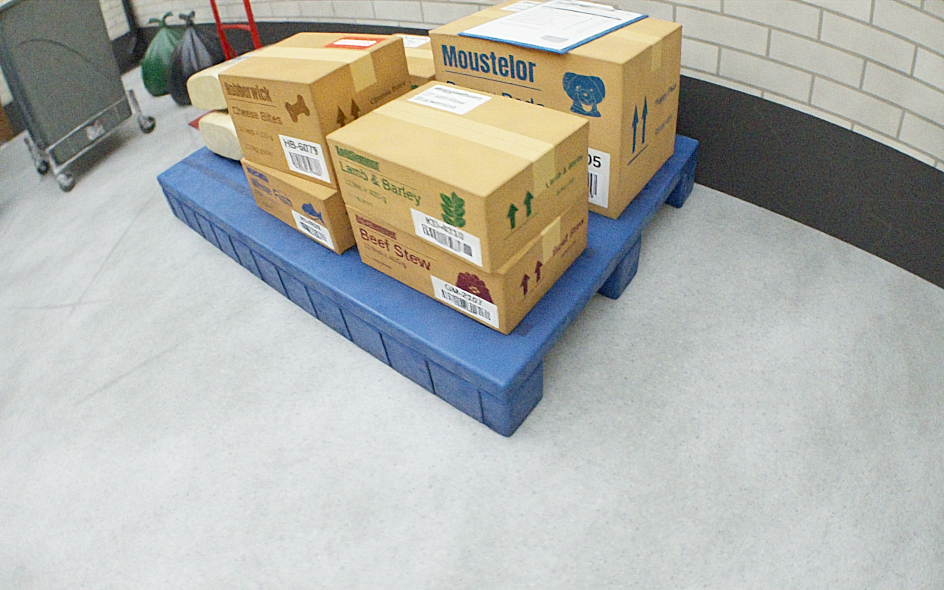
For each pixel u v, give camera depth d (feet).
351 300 2.816
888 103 2.486
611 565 1.994
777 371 2.601
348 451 2.629
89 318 3.683
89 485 2.478
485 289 2.385
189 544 2.219
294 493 2.453
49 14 4.557
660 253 3.479
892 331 2.593
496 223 2.097
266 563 2.150
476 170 2.106
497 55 2.895
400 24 5.216
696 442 2.388
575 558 2.052
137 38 10.493
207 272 3.932
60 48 4.923
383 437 2.678
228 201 3.784
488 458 2.518
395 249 2.695
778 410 2.413
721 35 3.162
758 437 2.324
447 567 2.098
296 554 2.188
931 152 2.382
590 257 2.831
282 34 6.726
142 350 3.342
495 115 2.471
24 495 2.373
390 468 2.532
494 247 2.155
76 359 3.328
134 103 6.251
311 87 2.483
